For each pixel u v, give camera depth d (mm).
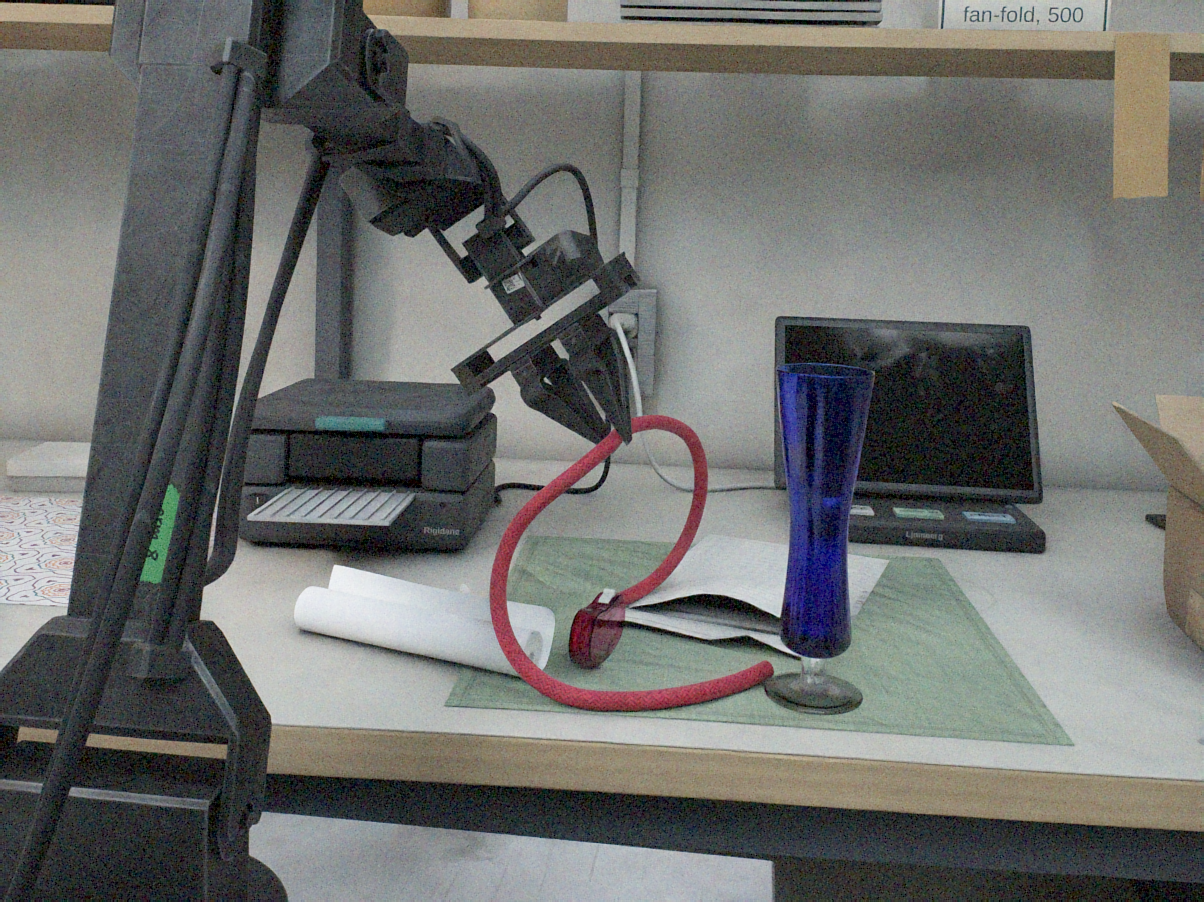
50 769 347
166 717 411
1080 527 1202
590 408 842
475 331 1420
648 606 896
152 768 424
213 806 405
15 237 1445
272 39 471
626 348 1267
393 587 835
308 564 988
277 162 1421
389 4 1197
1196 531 885
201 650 420
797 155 1384
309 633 832
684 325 1405
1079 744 700
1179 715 747
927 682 781
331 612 814
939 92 1371
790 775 674
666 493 1271
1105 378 1381
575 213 1404
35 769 420
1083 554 1104
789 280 1394
